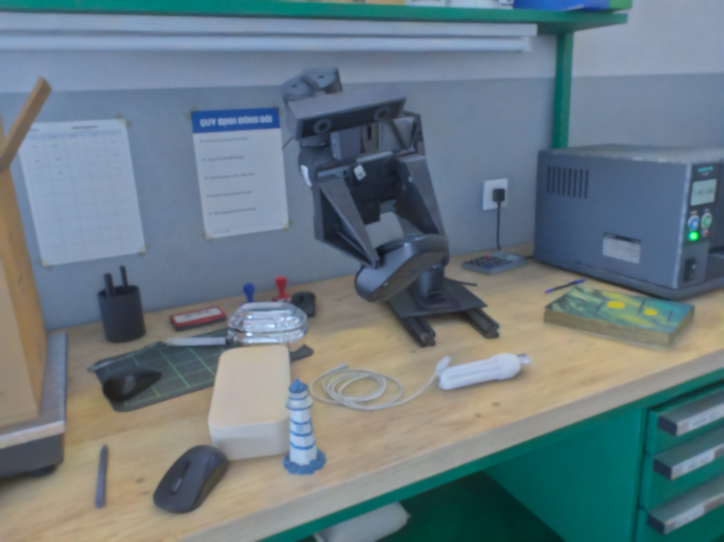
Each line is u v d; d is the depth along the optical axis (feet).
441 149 5.270
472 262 5.109
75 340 3.881
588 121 6.002
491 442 2.629
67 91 3.839
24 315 2.513
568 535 4.123
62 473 2.432
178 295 4.497
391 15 3.827
